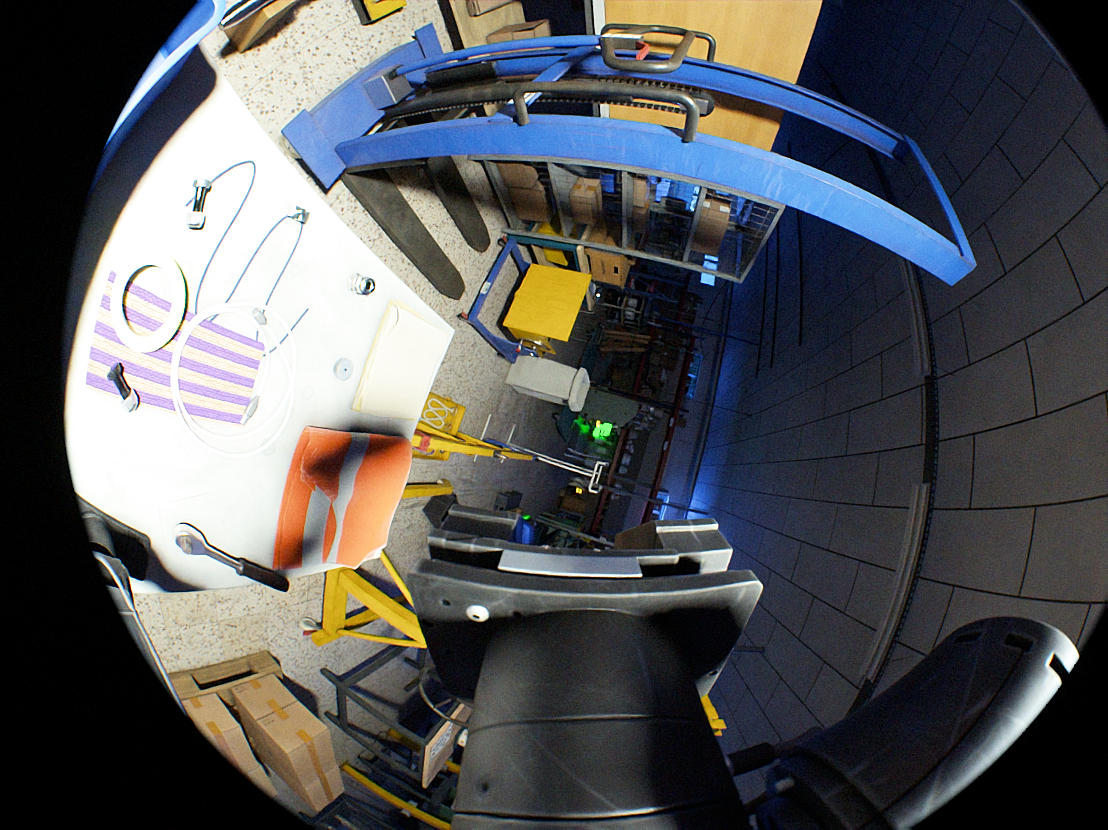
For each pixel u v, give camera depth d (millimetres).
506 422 3255
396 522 1650
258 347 253
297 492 334
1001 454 1032
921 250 460
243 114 112
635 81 596
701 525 106
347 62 537
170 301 106
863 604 1840
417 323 558
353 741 680
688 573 92
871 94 2842
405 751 1249
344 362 418
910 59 1620
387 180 972
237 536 202
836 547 2660
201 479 157
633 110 1059
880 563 1909
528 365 2986
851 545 2433
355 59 558
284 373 307
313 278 326
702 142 482
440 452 1859
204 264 145
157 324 91
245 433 241
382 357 498
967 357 1570
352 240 377
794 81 709
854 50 2984
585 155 586
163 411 105
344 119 597
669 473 10798
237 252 189
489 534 89
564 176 1687
